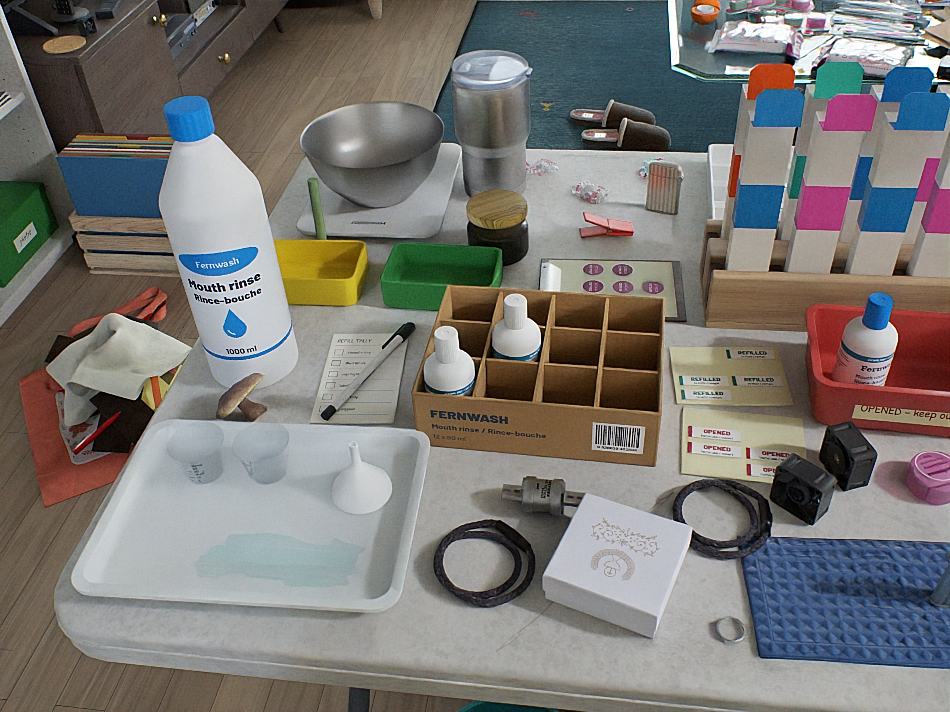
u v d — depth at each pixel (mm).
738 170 863
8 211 2201
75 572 686
